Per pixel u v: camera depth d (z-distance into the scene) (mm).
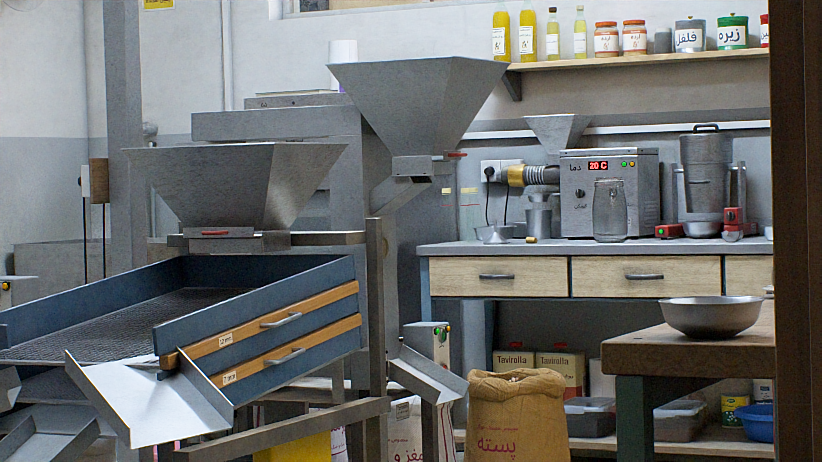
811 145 857
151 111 7245
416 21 6657
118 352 3483
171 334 3323
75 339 3660
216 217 3942
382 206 4392
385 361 4058
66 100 7274
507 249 5843
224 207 3915
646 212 6058
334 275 3910
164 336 3302
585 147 6360
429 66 4187
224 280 4164
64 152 7257
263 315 3636
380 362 4035
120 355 3438
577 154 6080
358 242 4006
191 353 3363
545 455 4648
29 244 6803
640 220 5998
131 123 4425
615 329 6336
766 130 6048
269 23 6962
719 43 5971
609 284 5690
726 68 6104
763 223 6052
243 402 3555
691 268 5559
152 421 3141
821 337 859
